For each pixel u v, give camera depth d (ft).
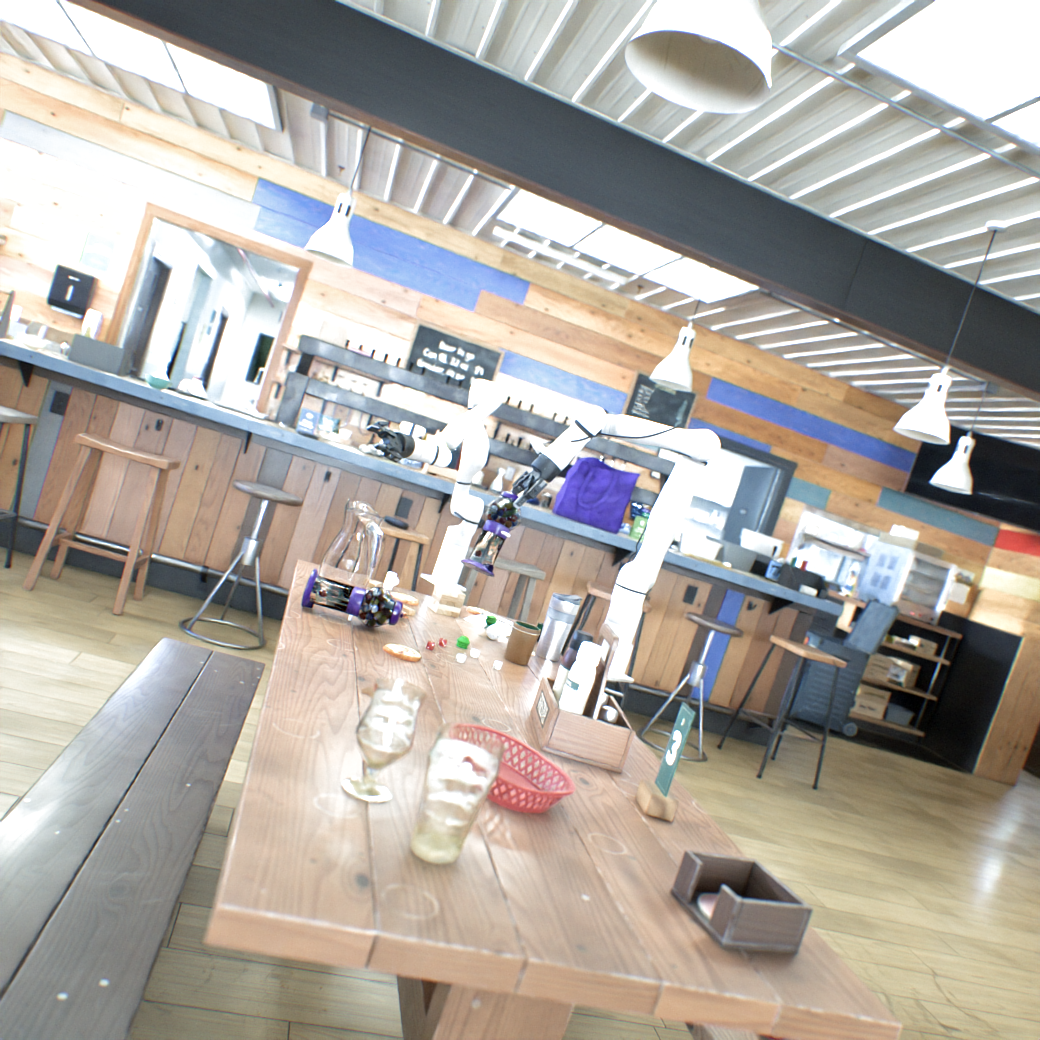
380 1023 6.227
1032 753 27.186
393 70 14.696
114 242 23.759
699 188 16.130
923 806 18.172
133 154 23.600
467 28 14.011
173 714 6.652
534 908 3.396
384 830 3.639
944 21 9.941
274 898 2.897
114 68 21.239
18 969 3.613
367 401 17.722
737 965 3.471
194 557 15.812
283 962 6.546
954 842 16.141
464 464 10.218
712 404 28.225
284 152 23.761
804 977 3.553
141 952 3.922
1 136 22.866
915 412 14.836
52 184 23.270
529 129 15.315
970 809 19.334
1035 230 14.586
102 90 23.213
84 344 14.904
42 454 15.041
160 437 15.424
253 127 22.148
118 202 23.669
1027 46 9.905
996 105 11.224
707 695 18.470
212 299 36.862
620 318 27.183
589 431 7.964
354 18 14.458
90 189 23.484
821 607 17.794
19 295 23.432
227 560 15.952
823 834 14.031
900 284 17.287
